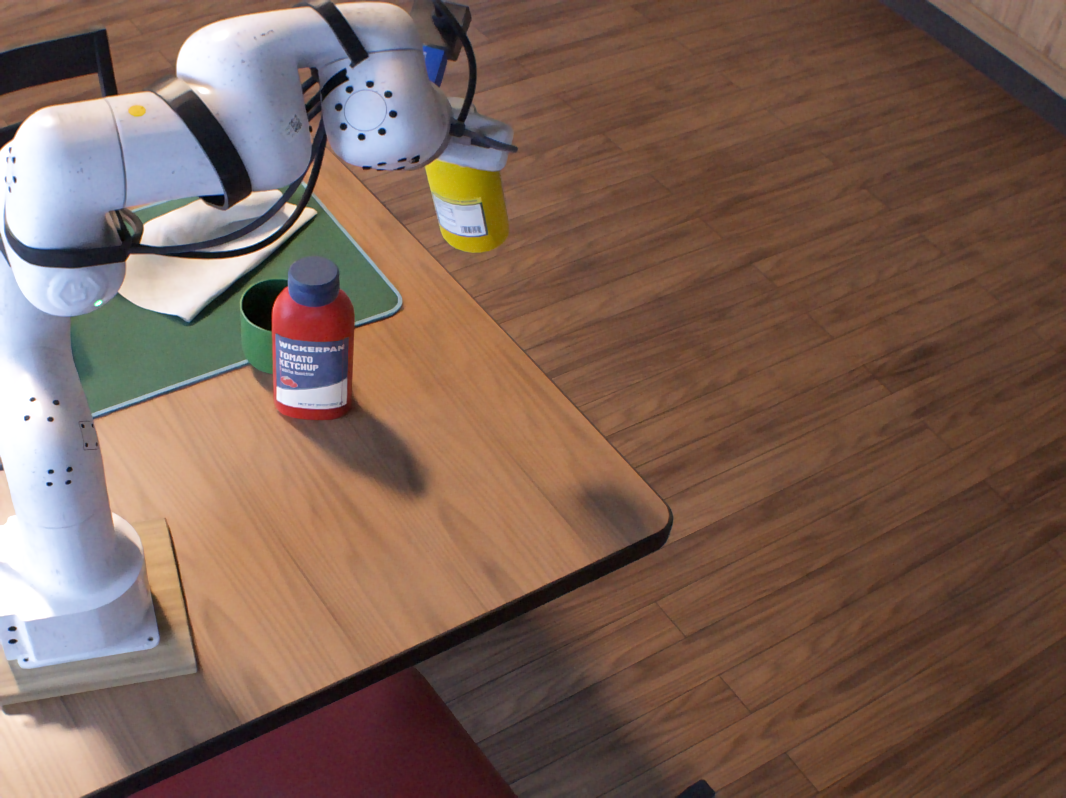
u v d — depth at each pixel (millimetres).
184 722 1303
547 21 3380
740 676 2225
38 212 940
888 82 3290
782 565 2364
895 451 2532
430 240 2847
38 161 918
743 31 3396
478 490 1483
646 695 2200
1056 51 3094
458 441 1524
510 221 2892
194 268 1676
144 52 3249
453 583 1409
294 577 1408
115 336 1604
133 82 3171
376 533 1445
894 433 2560
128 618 1312
